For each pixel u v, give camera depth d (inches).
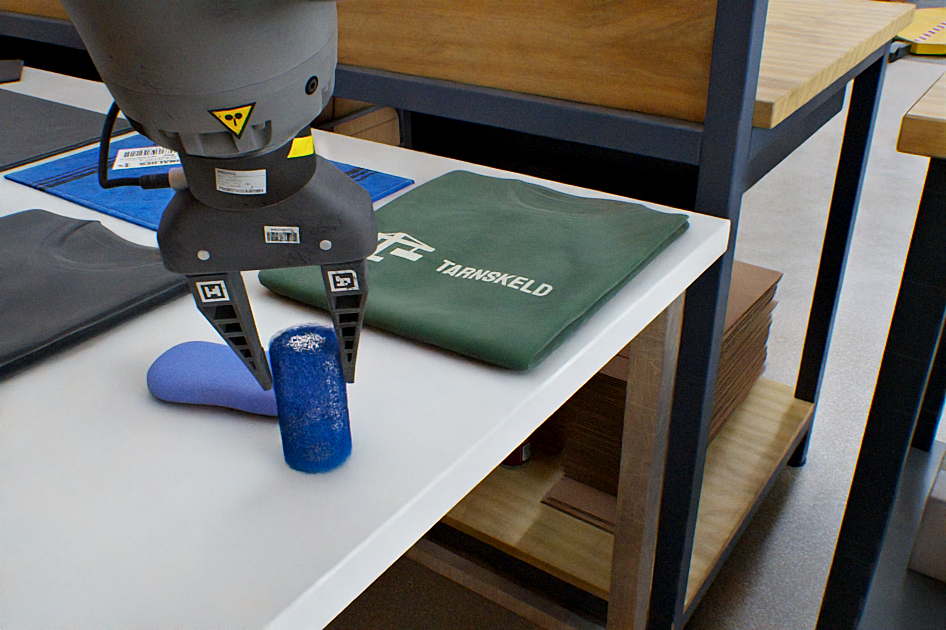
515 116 42.16
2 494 21.57
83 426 24.01
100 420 24.25
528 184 38.66
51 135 46.76
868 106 57.20
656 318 36.46
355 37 47.26
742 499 58.69
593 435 57.27
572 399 57.25
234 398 23.99
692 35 36.66
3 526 20.56
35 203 38.63
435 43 44.39
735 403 65.98
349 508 20.96
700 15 36.13
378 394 25.15
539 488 60.04
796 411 67.32
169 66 13.13
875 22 50.69
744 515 57.92
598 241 32.79
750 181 46.50
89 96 54.29
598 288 28.87
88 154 43.95
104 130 16.97
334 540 20.02
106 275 31.09
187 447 23.13
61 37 61.38
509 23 41.47
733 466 61.71
